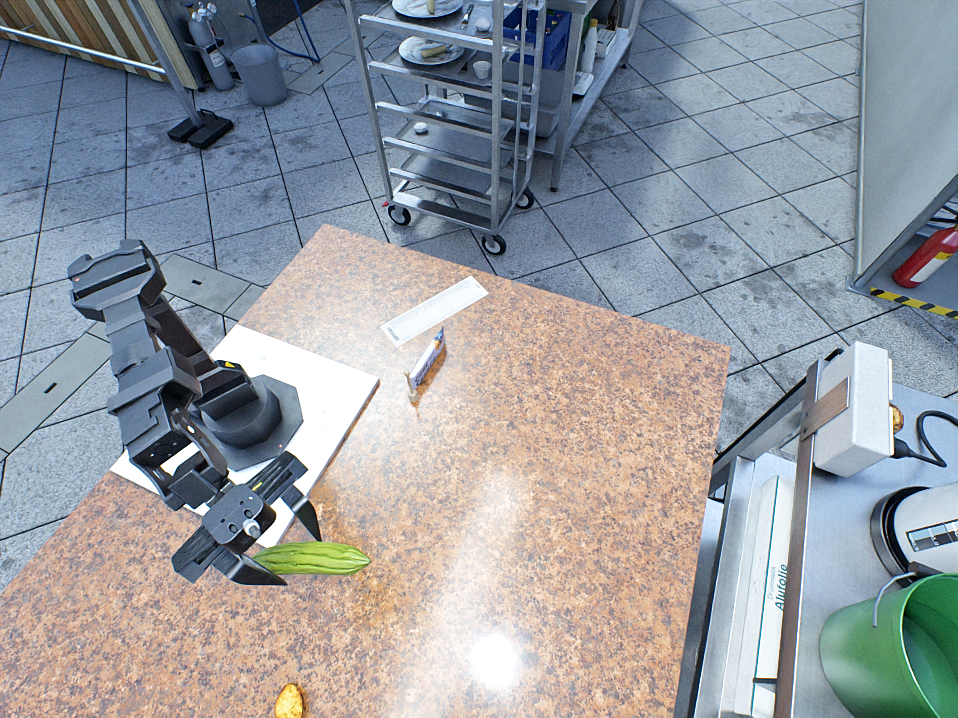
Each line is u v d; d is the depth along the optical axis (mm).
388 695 751
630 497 920
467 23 1620
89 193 2545
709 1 3805
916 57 2345
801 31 3511
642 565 853
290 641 792
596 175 2599
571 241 2322
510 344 1119
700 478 939
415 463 960
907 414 832
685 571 847
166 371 489
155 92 3102
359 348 1116
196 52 2970
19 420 1810
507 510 908
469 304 1186
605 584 836
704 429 997
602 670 767
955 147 1734
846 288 2135
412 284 1224
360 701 747
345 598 827
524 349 1111
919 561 656
